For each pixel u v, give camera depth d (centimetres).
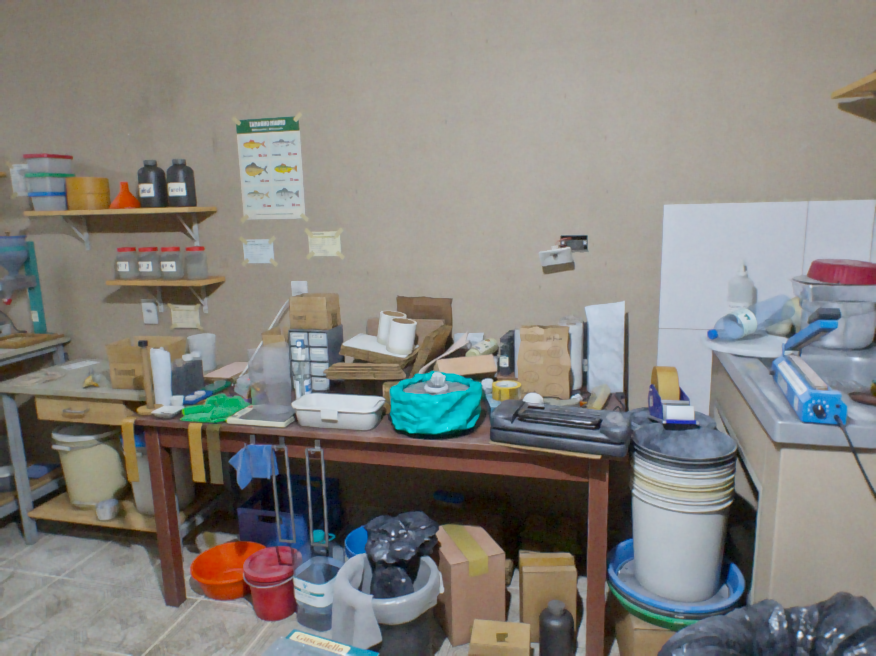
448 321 264.1
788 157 224.7
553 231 250.2
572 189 245.3
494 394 217.2
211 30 269.9
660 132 233.6
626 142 237.2
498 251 257.3
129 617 235.5
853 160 219.9
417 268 267.4
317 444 211.4
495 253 257.8
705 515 181.2
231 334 296.6
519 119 245.2
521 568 214.2
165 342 272.0
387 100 256.7
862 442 138.7
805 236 227.8
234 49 269.0
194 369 256.7
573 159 243.1
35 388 266.1
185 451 281.6
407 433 202.7
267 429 210.7
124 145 291.4
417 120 255.3
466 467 199.6
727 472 180.4
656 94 231.4
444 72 248.9
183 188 269.7
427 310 265.6
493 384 219.2
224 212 285.1
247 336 294.6
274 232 280.8
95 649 218.9
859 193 221.3
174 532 237.1
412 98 254.1
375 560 198.2
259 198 279.4
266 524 264.4
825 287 202.3
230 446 220.7
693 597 187.9
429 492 286.5
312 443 212.1
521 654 185.7
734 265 235.5
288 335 252.1
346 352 247.6
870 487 134.7
